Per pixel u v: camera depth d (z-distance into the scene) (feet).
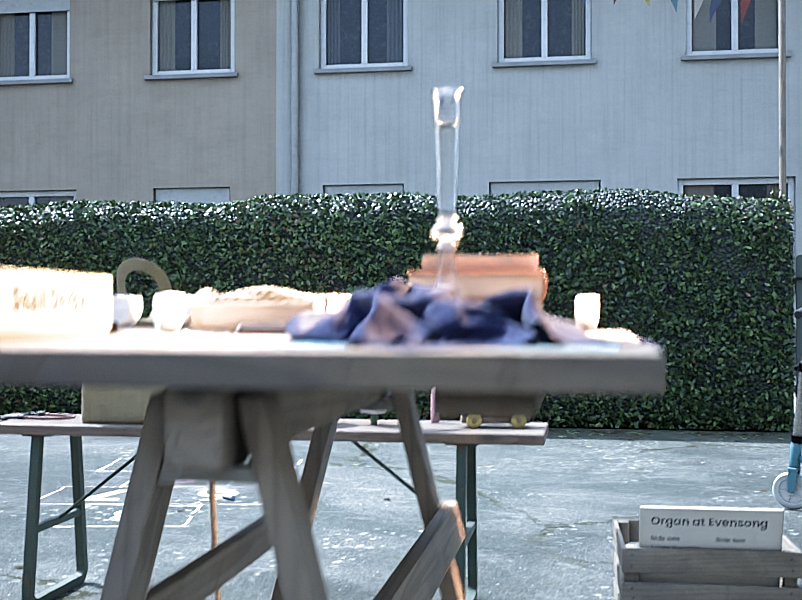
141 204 24.873
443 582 4.524
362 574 10.391
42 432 9.194
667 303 22.441
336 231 23.618
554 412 22.867
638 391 2.327
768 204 22.251
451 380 2.393
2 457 18.461
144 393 9.193
